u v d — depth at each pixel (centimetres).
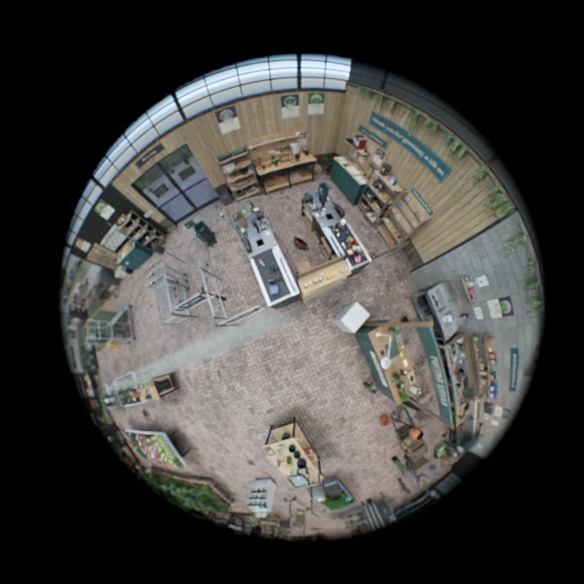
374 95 127.2
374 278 375.7
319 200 293.7
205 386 320.5
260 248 295.4
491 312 164.7
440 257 262.4
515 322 104.7
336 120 267.2
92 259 206.9
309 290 253.3
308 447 277.0
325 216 311.1
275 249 295.6
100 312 242.8
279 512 215.5
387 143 216.1
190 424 294.6
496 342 155.0
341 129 296.3
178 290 366.4
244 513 194.7
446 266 255.0
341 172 366.3
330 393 323.5
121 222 217.2
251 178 374.0
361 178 332.9
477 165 80.4
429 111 77.3
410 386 239.8
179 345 338.2
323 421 309.2
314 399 320.6
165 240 399.2
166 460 186.0
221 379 325.8
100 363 298.1
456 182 141.9
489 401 151.9
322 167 449.9
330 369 334.4
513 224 69.6
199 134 184.6
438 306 295.2
